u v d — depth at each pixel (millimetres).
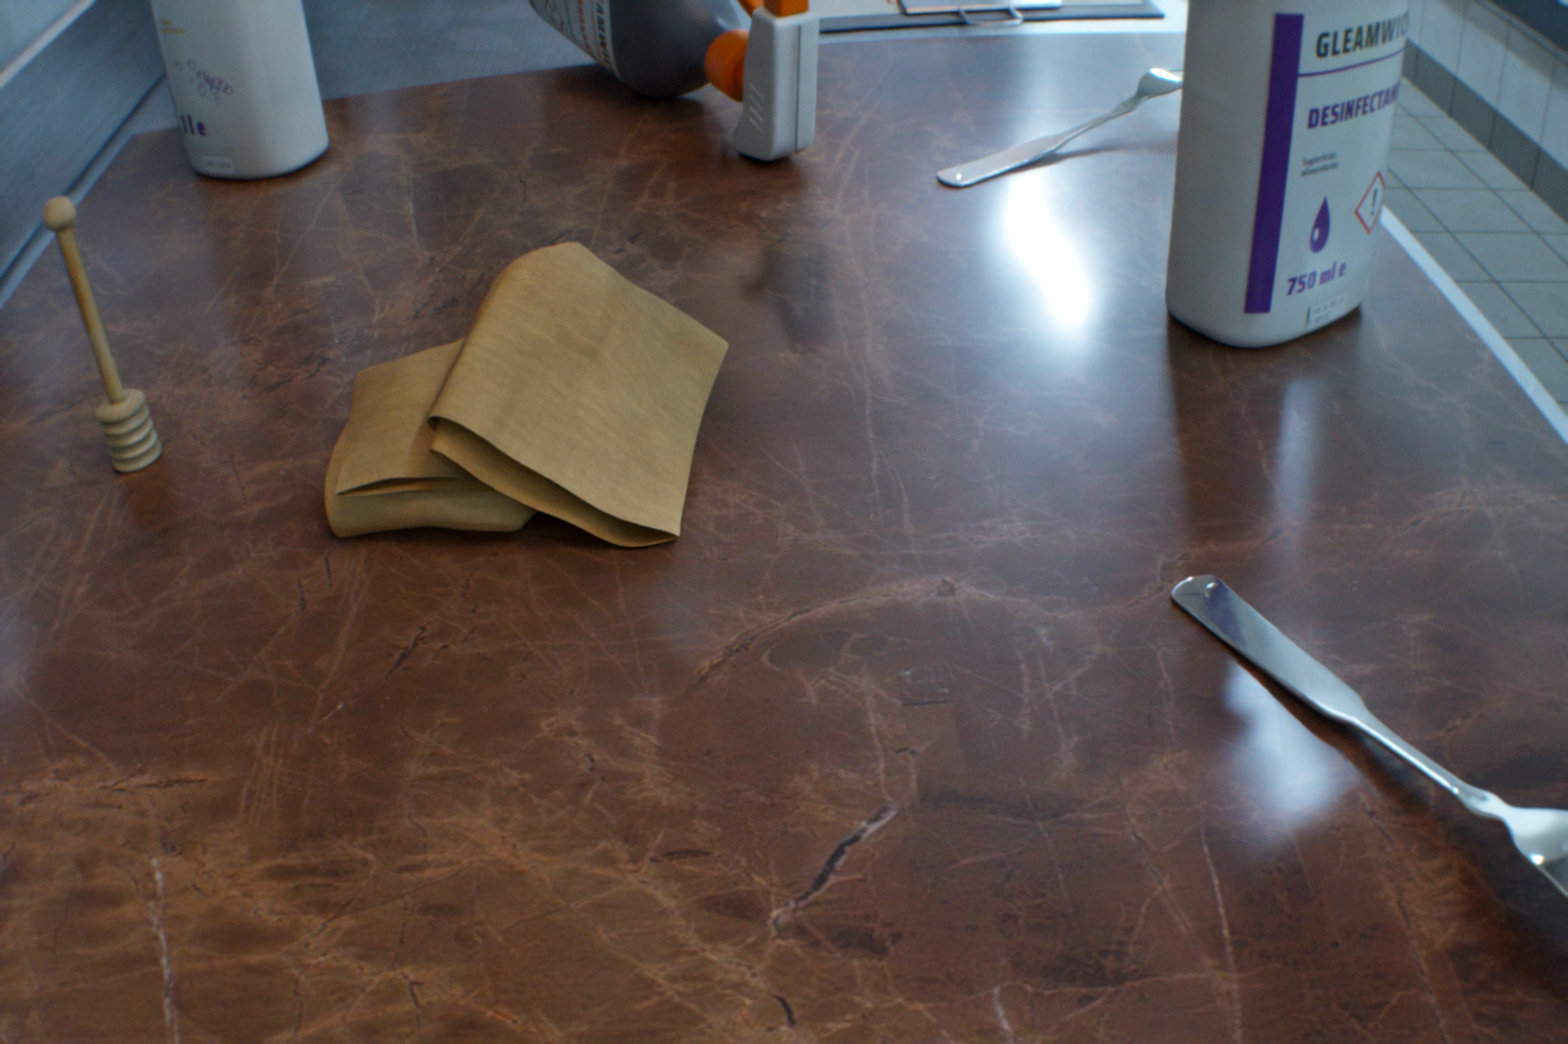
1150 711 396
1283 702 395
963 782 381
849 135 706
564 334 456
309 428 532
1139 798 373
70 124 753
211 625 448
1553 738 376
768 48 624
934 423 506
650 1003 335
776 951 344
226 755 404
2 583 474
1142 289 572
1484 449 481
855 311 568
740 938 348
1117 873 355
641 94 769
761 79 641
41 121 714
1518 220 2576
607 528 462
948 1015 328
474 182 693
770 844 369
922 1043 323
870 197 648
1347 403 505
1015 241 608
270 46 677
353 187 704
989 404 513
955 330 553
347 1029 333
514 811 382
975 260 596
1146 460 483
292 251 653
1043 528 458
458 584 455
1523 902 336
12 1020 335
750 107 661
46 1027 334
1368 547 443
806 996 334
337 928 356
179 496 505
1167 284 545
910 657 418
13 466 532
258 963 348
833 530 464
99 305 633
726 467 493
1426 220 2570
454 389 438
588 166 696
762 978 339
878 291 580
